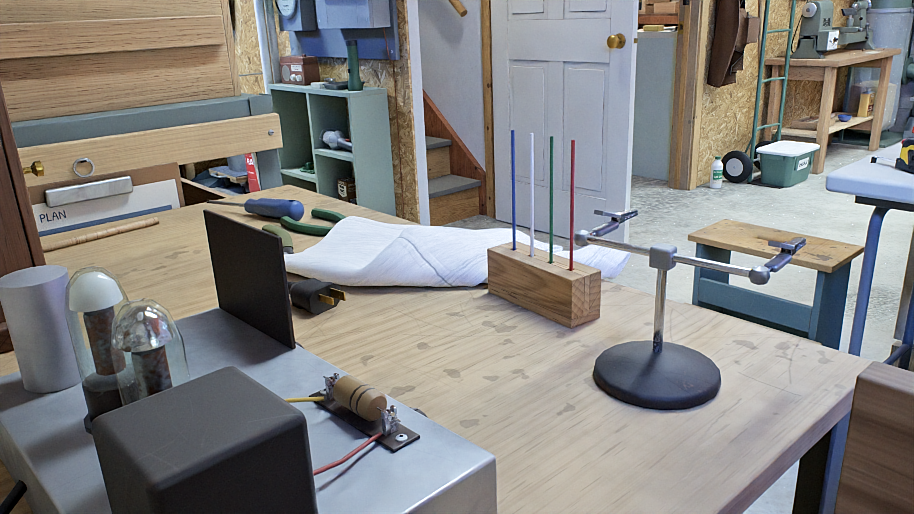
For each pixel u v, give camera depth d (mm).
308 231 787
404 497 290
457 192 3788
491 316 563
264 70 3145
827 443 500
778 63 4468
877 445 183
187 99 1011
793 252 424
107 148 895
